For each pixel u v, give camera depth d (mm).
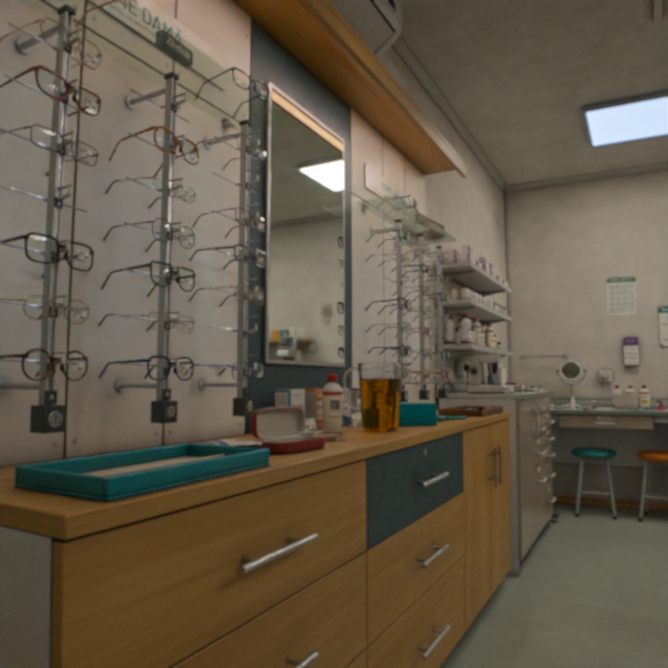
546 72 3041
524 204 4821
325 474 1156
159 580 754
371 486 1345
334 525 1180
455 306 3189
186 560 800
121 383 1204
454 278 3443
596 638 2099
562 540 3428
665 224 4296
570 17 2561
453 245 3500
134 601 715
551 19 2580
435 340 3121
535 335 4702
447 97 3332
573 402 4173
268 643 961
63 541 637
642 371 4302
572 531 3631
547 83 3156
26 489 776
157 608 748
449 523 1855
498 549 2444
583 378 4372
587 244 4557
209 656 831
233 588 887
